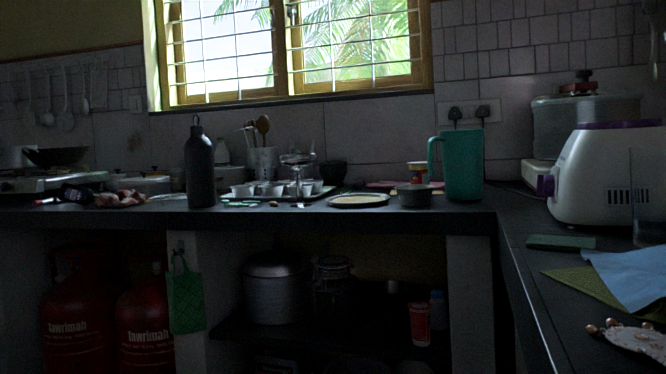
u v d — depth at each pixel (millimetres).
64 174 1895
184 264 1383
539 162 1383
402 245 1779
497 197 1289
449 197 1293
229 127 1979
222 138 1919
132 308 1542
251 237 1744
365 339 1318
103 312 1693
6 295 1692
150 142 2117
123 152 2170
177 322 1364
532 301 530
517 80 1602
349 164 1820
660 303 472
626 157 824
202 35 2113
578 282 578
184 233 1399
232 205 1380
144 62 2100
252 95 2119
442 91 1686
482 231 1092
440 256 1735
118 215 1439
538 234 806
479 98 1648
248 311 1494
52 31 2271
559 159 956
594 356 402
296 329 1412
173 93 2216
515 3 1588
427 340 1254
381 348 1257
